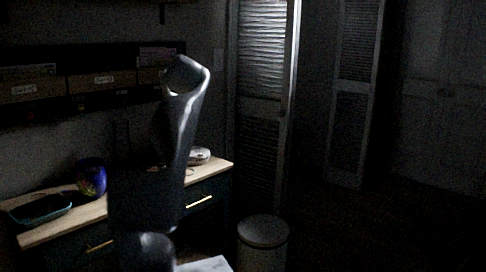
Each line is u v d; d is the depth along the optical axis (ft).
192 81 2.526
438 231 7.317
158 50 4.235
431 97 9.198
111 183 1.441
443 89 8.909
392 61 9.738
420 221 7.766
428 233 7.245
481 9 7.818
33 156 3.405
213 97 5.359
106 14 3.657
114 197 1.405
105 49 3.726
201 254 5.019
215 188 4.296
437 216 7.986
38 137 3.403
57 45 3.326
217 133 5.640
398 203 8.686
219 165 4.366
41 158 3.479
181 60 2.503
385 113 10.285
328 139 9.529
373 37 8.040
